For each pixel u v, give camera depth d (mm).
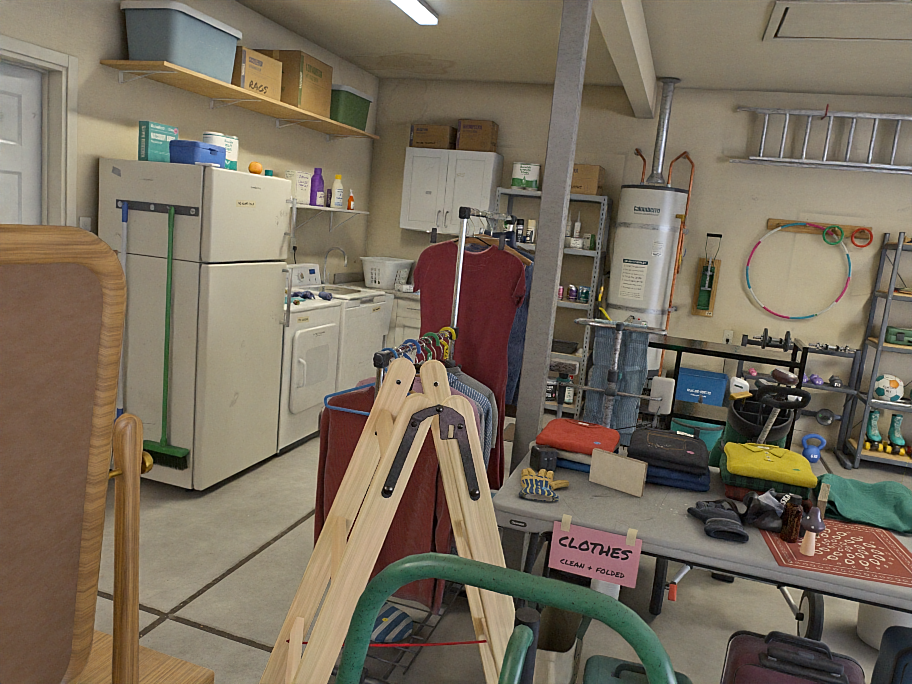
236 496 3628
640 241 5326
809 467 2206
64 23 3244
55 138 3333
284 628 1682
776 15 3630
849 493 2214
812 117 5342
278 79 4343
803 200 5436
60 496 709
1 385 612
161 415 3567
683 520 1966
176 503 3473
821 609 2598
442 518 2144
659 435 2391
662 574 2769
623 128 5793
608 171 5876
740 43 4229
